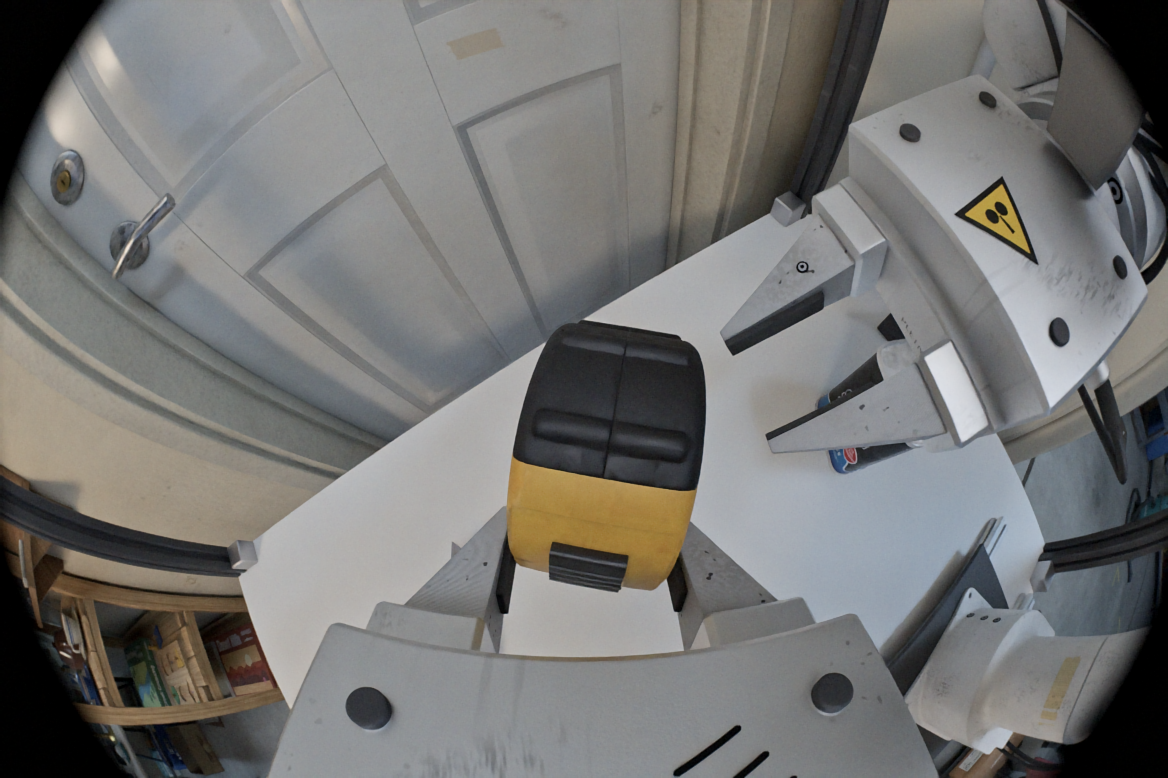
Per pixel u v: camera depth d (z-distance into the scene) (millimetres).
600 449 74
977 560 188
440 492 301
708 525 270
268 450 419
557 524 76
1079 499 578
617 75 417
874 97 340
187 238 232
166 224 199
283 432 460
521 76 355
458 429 322
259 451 404
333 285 436
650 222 735
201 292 288
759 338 102
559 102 419
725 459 289
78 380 111
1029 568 176
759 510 269
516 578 268
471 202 474
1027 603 148
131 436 213
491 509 292
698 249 751
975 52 149
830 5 293
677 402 78
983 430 53
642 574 79
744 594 71
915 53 231
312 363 505
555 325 867
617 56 387
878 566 232
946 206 52
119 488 217
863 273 84
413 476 308
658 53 406
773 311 93
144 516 280
